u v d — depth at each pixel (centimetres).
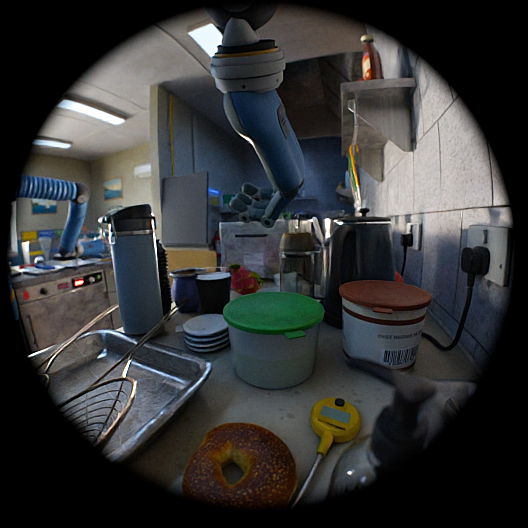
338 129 249.3
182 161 337.0
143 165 481.5
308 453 18.7
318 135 258.0
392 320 26.5
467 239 32.0
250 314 30.2
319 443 18.9
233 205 38.9
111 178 549.0
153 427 17.4
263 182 545.7
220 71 22.2
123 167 530.6
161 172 297.0
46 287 110.3
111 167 546.2
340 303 39.7
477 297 29.9
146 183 510.1
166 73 257.2
